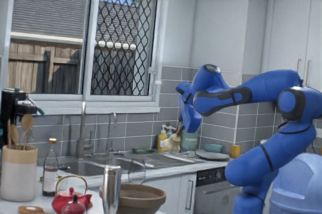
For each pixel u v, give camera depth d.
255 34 4.638
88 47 3.979
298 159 3.713
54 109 3.705
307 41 4.522
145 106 4.437
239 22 4.547
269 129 4.993
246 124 4.674
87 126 3.977
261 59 4.759
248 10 4.514
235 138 4.569
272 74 2.122
